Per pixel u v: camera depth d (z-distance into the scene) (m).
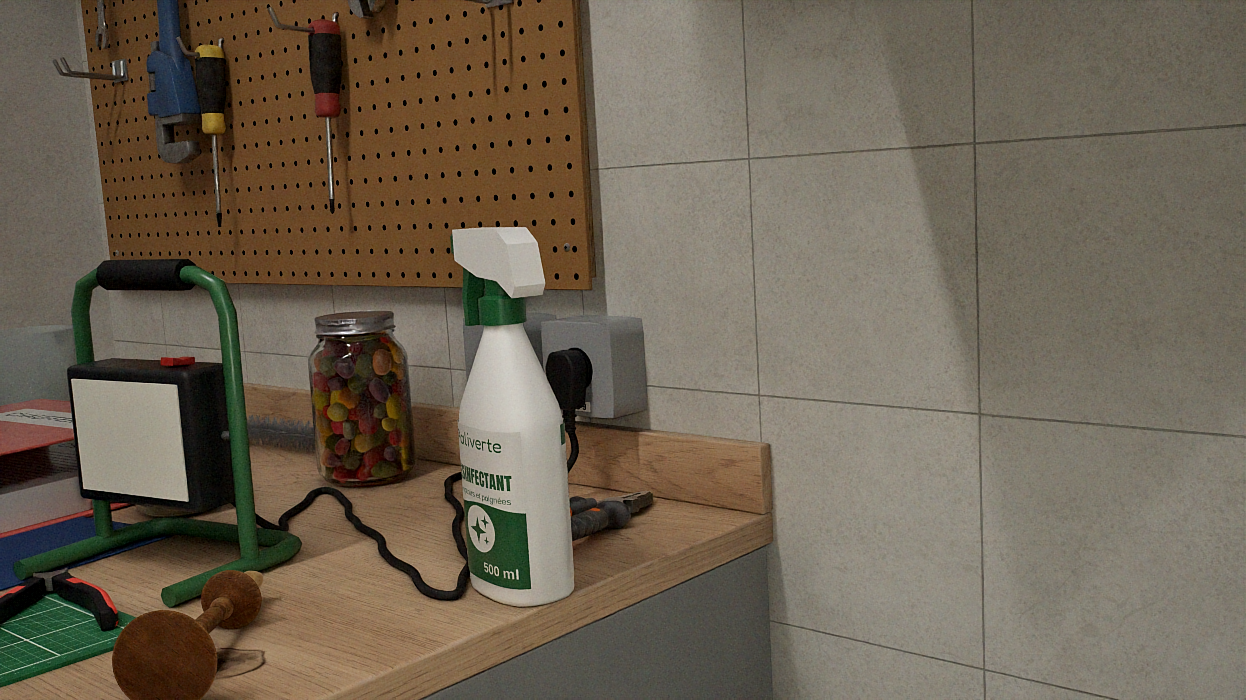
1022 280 0.886
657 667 0.951
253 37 1.434
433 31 1.229
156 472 0.952
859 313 0.978
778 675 1.083
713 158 1.051
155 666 0.708
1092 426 0.867
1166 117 0.806
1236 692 0.828
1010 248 0.889
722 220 1.054
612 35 1.106
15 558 1.040
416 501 1.165
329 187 1.328
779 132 1.004
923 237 0.933
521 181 1.176
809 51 0.975
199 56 1.454
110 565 1.012
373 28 1.289
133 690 0.708
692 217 1.075
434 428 1.324
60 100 1.737
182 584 0.902
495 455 0.841
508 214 1.194
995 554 0.930
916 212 0.934
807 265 1.004
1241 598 0.817
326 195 1.383
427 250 1.282
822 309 1.000
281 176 1.436
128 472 0.968
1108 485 0.866
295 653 0.791
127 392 0.955
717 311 1.071
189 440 0.931
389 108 1.290
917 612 0.981
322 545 1.035
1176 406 0.828
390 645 0.796
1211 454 0.817
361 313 1.265
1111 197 0.837
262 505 1.184
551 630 0.861
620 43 1.101
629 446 1.140
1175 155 0.806
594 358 1.112
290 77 1.397
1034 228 0.875
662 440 1.112
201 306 1.636
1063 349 0.873
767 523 1.055
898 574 0.988
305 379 1.500
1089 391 0.865
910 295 0.947
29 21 1.700
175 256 1.619
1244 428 0.801
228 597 0.830
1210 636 0.834
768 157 1.014
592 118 1.135
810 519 1.037
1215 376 0.809
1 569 1.010
